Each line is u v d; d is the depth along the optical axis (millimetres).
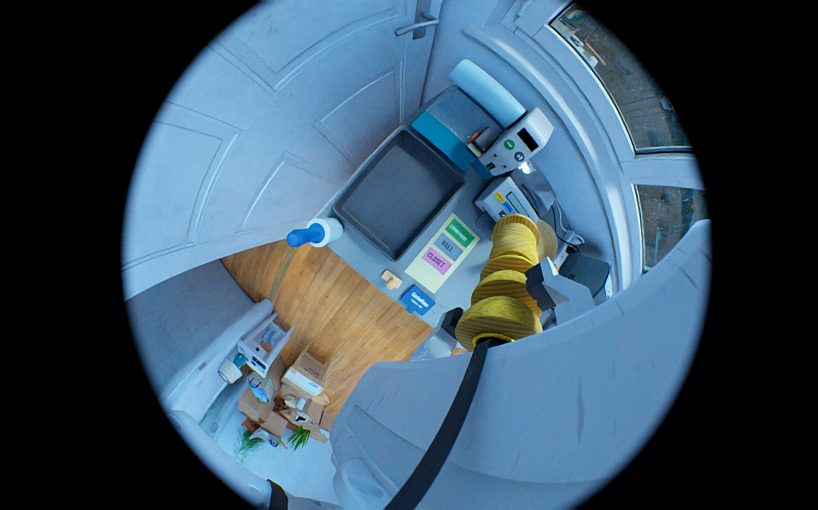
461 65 224
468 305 581
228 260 1138
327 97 270
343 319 1388
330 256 1249
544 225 490
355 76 259
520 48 160
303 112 259
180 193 91
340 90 276
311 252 1227
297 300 1311
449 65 340
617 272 418
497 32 145
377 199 470
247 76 73
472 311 77
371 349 1490
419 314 572
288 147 322
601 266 399
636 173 168
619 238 311
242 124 146
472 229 518
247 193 306
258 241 532
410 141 429
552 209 523
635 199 231
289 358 1476
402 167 453
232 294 1073
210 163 135
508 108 261
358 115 434
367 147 701
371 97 384
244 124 151
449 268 539
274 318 1337
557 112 231
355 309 1373
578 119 215
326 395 1616
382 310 1393
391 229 494
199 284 730
